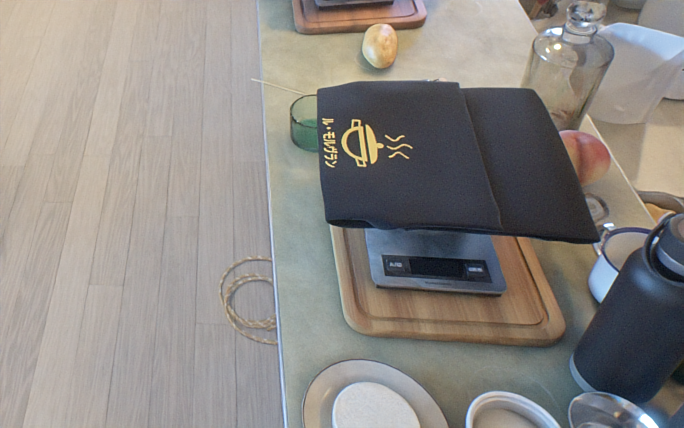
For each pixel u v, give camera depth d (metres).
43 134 2.768
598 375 0.736
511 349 0.811
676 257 0.608
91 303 2.109
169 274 2.139
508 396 0.732
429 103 0.944
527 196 0.805
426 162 0.871
